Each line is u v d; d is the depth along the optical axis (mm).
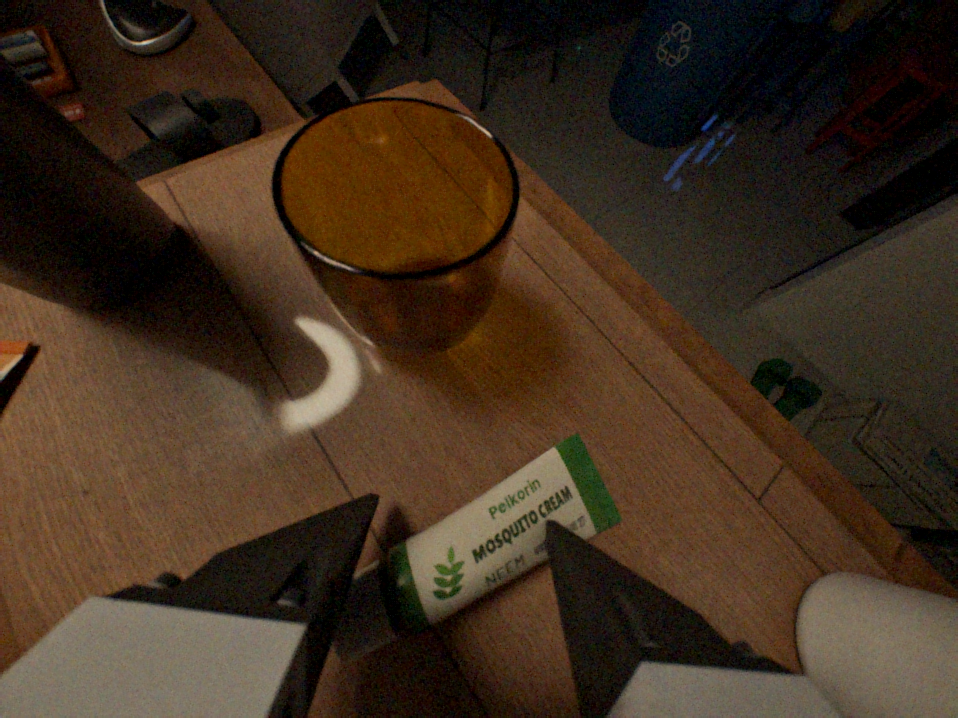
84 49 391
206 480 133
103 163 126
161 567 121
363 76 1611
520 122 1604
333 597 77
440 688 117
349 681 115
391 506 137
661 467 155
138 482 130
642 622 80
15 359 138
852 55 2277
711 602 136
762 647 132
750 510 152
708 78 1325
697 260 1395
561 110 1673
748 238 1477
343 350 160
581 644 87
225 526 128
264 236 178
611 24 2053
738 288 1362
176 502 129
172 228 160
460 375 161
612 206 1458
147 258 146
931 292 833
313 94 1265
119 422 138
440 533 116
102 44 398
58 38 394
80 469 130
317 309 166
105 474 130
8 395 137
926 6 2081
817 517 154
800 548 148
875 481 985
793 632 135
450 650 121
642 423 162
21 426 133
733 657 71
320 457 141
